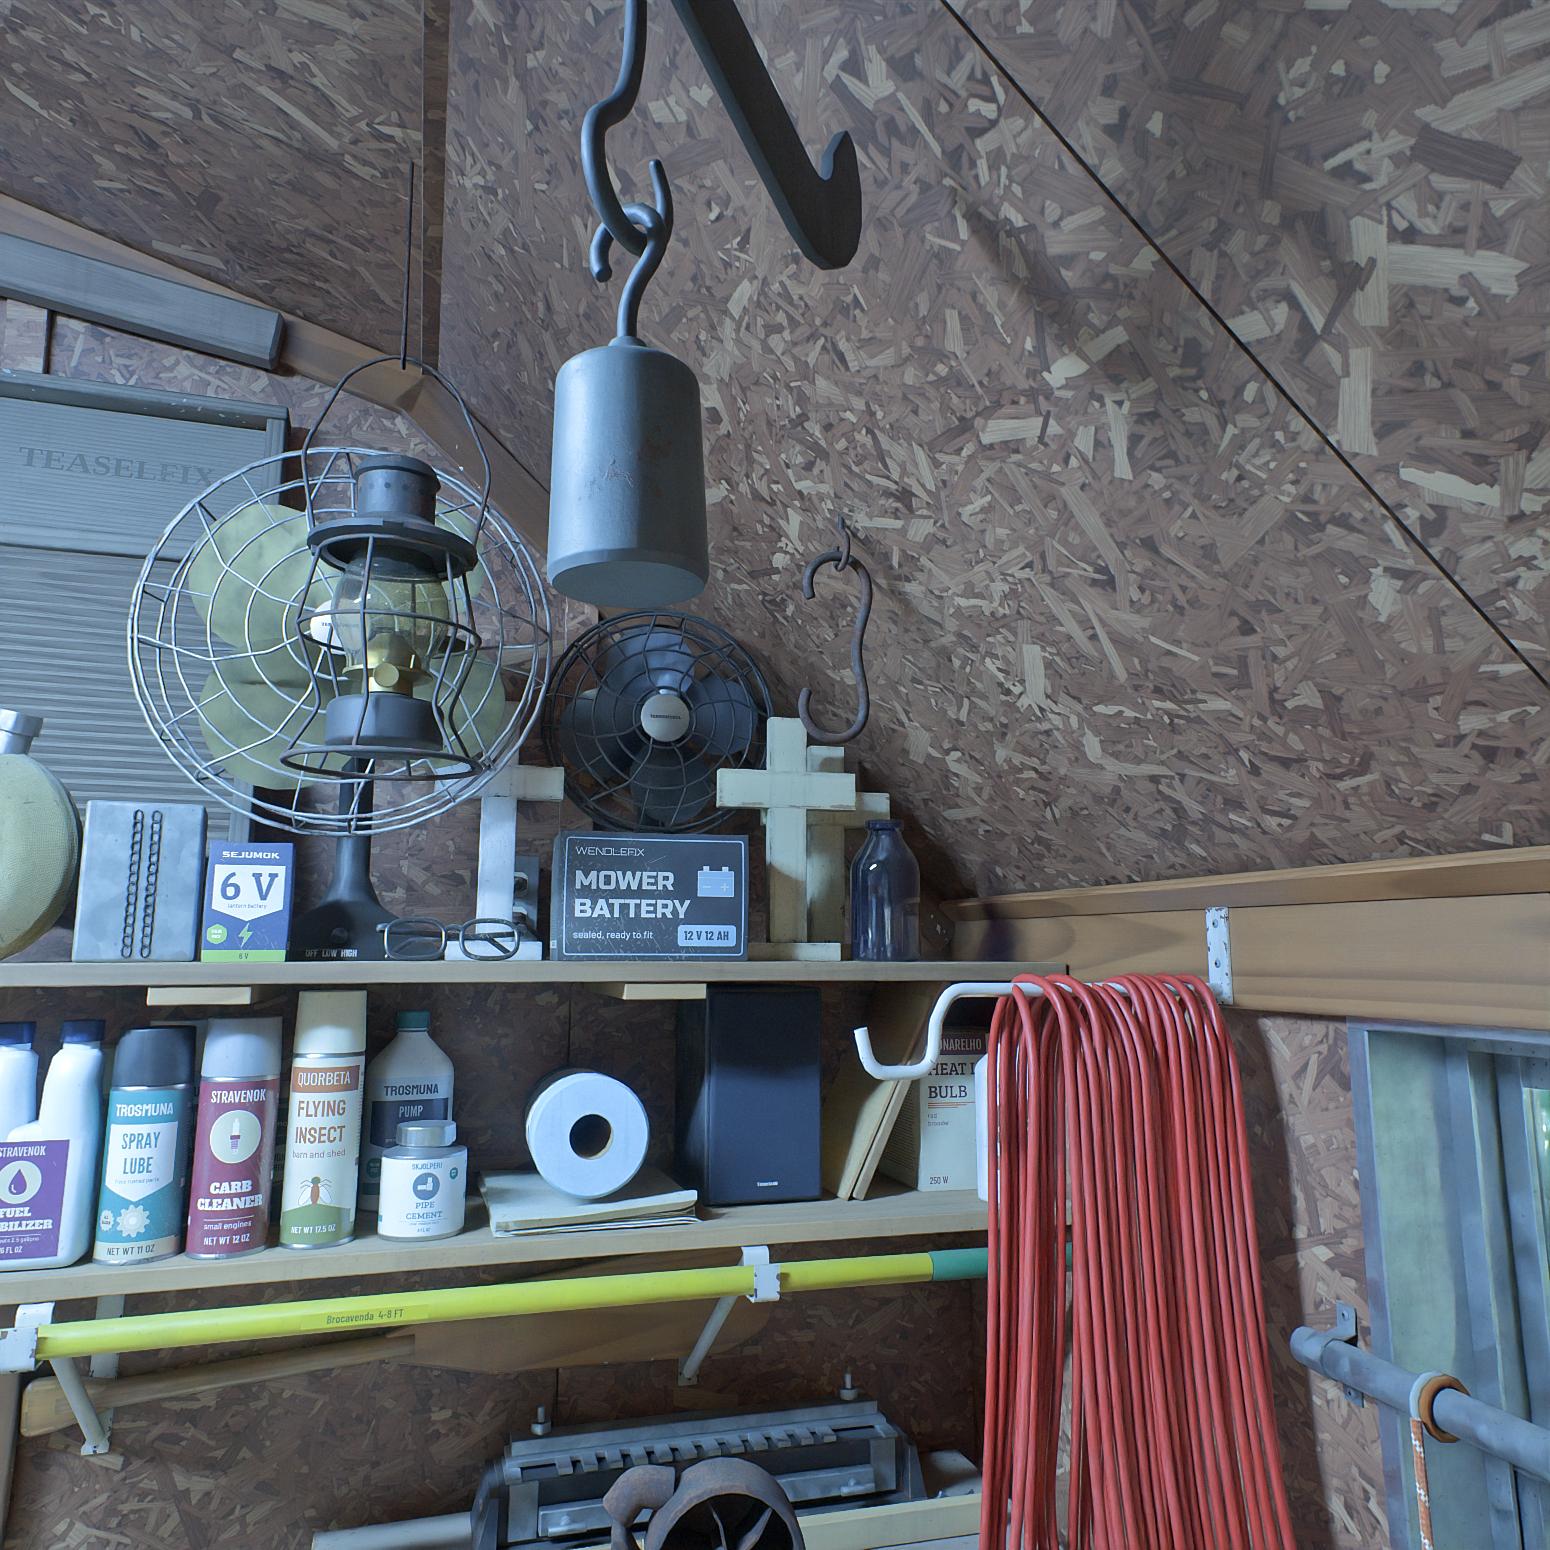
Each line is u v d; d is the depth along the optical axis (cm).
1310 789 86.2
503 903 122.8
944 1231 121.1
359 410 143.8
